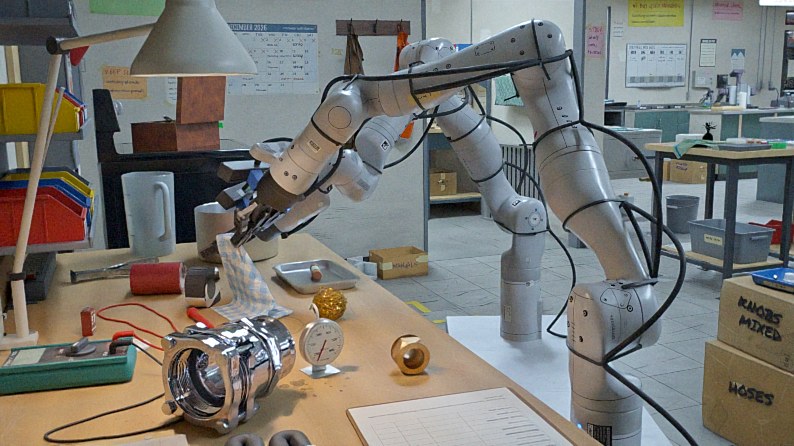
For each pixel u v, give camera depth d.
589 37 5.848
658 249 0.959
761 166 8.352
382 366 1.114
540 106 1.157
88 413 0.969
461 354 1.157
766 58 12.664
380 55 5.299
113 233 3.188
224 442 0.882
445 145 7.496
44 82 2.174
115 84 4.739
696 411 3.052
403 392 1.017
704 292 4.773
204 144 3.549
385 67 5.326
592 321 0.939
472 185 8.119
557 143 1.061
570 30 6.177
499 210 1.736
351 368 1.108
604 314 0.932
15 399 1.018
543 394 1.446
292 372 1.096
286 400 0.998
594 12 5.828
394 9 5.279
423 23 5.356
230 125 5.024
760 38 12.530
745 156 4.394
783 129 8.038
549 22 1.128
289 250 1.927
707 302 4.555
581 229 1.035
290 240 2.054
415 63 1.513
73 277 1.624
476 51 1.150
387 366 1.113
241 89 5.009
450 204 8.502
